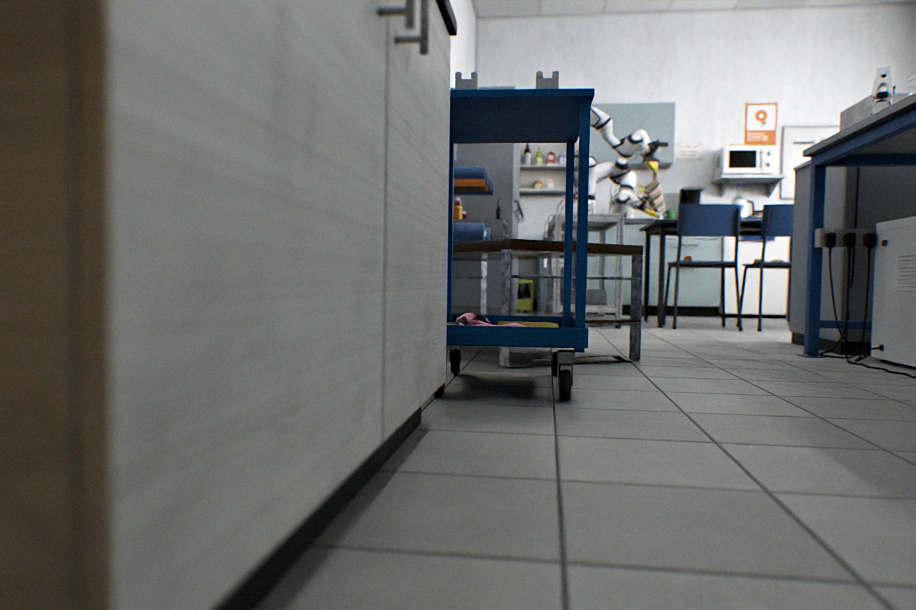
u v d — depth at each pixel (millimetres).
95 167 317
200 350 404
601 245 2458
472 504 897
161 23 356
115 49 319
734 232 4451
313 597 628
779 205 4371
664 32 6661
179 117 376
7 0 318
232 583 453
